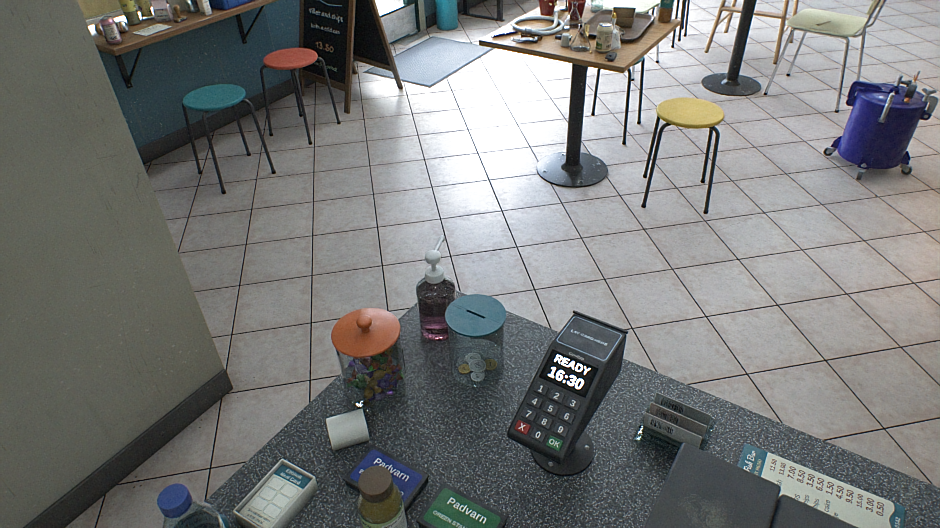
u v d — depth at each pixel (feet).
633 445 3.178
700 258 9.004
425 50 15.989
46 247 5.062
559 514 2.895
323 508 2.951
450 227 9.786
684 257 9.032
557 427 2.711
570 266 8.941
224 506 2.973
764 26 16.792
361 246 9.456
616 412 3.343
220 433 6.823
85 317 5.534
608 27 8.558
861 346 7.575
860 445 6.485
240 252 9.419
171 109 11.794
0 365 5.054
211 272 9.056
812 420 6.747
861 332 7.760
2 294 4.895
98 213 5.333
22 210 4.823
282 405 7.104
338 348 3.133
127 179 5.454
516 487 3.010
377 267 9.042
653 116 12.678
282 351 7.772
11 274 4.904
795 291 8.391
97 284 5.530
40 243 5.013
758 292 8.395
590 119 12.649
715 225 9.637
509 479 3.045
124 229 5.579
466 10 18.160
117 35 9.465
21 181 4.752
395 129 12.531
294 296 8.588
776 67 12.971
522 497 2.968
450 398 3.448
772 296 8.325
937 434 6.566
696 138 11.886
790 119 12.408
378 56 13.795
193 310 6.510
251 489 3.040
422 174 11.100
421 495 2.990
